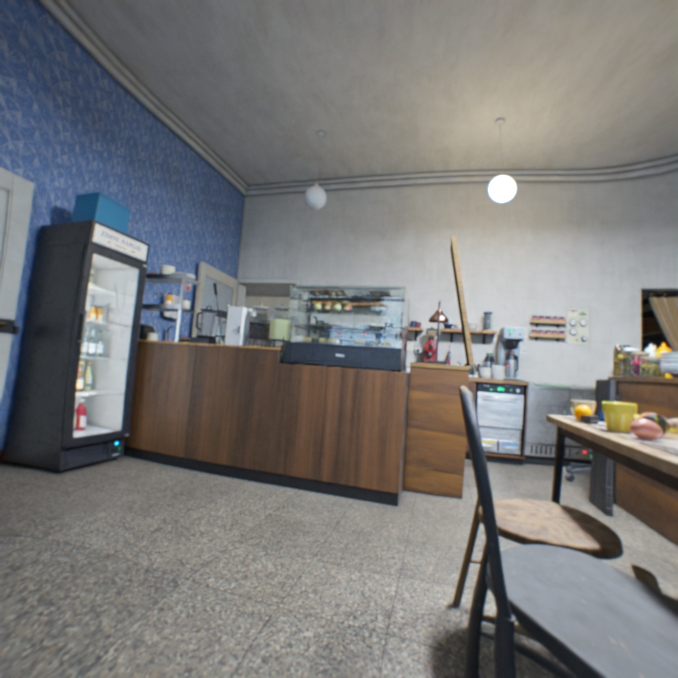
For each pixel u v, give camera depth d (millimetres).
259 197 5630
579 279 4309
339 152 4549
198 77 3325
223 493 2443
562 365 4280
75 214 2705
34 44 2789
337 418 2603
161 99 3650
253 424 2776
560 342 4310
